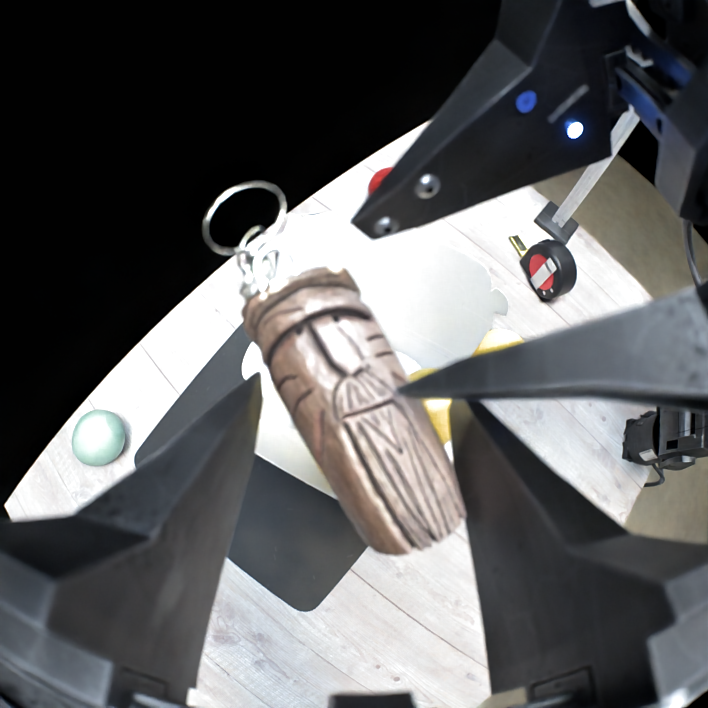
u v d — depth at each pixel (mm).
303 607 316
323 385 82
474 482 82
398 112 549
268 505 350
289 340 85
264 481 358
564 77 56
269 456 191
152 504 51
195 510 59
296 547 337
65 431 363
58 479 342
